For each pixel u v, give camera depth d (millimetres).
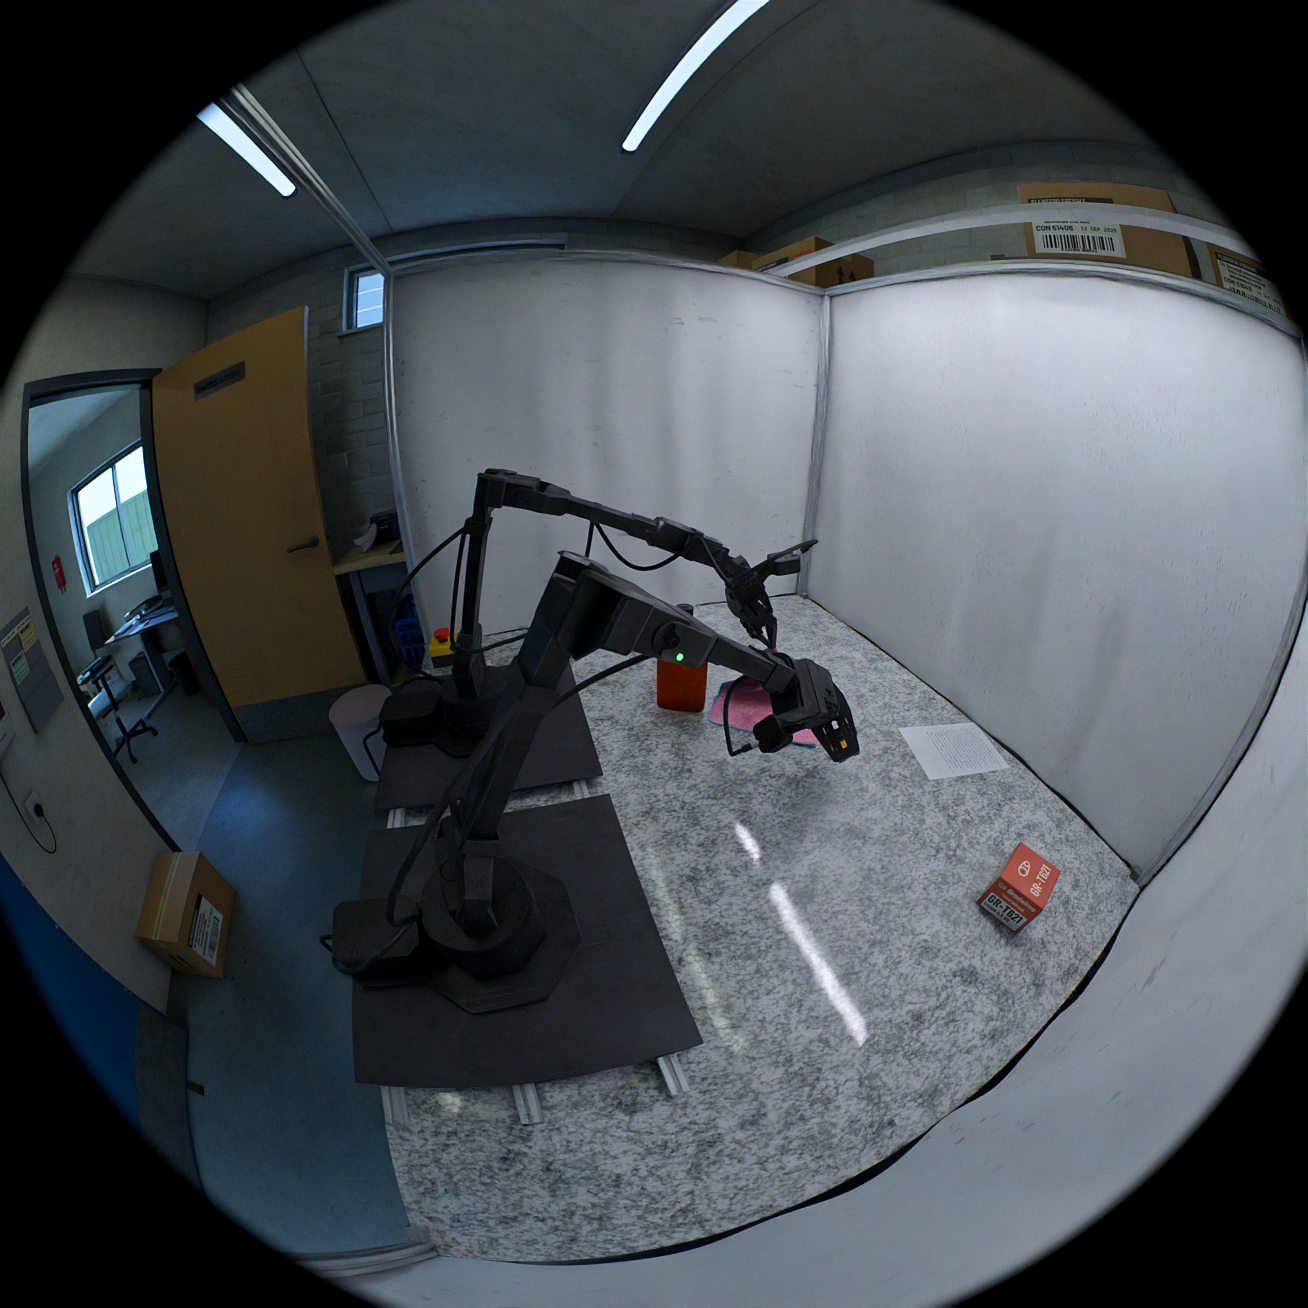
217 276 720
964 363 630
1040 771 637
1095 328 326
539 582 1104
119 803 642
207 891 833
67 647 1341
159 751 1512
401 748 689
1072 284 319
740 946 446
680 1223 149
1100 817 494
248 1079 410
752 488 1157
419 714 692
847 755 583
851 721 598
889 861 536
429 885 391
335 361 1496
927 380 732
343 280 1264
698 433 1040
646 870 545
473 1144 209
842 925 459
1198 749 307
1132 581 424
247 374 996
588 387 903
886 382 841
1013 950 370
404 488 876
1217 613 268
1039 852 496
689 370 945
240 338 888
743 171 1045
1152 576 385
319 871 1220
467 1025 318
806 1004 372
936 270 557
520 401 866
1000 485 645
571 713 798
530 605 1128
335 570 1526
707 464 1093
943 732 777
